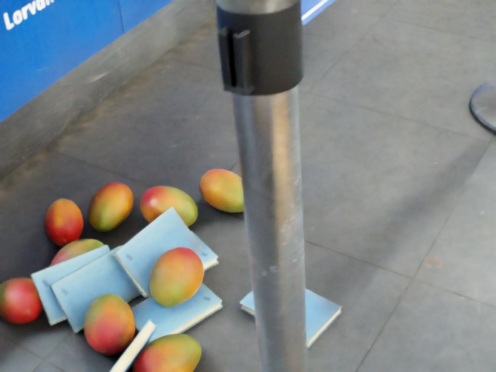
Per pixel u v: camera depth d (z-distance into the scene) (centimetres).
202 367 153.5
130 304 169.0
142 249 168.9
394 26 267.1
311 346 155.9
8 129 207.2
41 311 163.5
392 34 262.3
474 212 185.0
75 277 162.7
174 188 186.9
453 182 195.0
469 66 241.8
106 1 226.9
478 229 180.0
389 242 179.0
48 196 202.7
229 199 184.7
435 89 231.6
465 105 223.5
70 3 213.4
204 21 277.9
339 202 192.1
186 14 266.6
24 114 211.2
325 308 161.3
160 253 171.1
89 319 154.6
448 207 187.3
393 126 217.1
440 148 207.1
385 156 206.0
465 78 235.9
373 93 231.9
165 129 224.1
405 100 227.6
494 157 202.2
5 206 200.5
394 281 168.8
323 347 155.5
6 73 199.6
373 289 167.4
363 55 251.3
